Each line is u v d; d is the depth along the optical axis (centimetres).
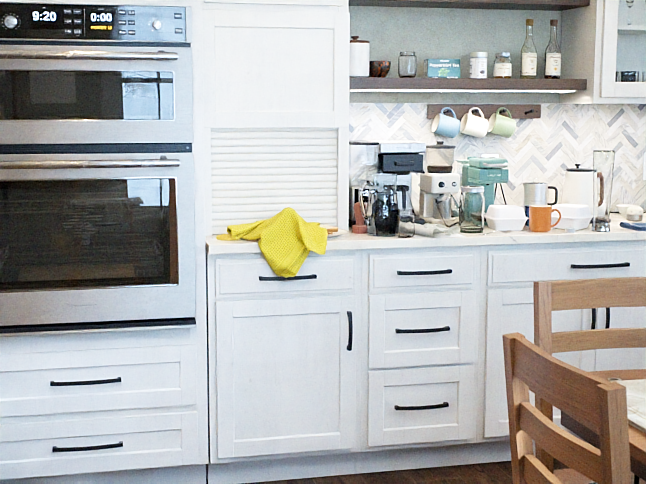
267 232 349.3
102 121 332.2
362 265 364.7
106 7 328.2
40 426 343.9
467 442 383.8
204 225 349.5
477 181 396.2
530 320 381.6
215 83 363.5
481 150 433.4
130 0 333.8
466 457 393.0
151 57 325.9
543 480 191.2
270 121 369.2
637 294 264.6
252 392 360.3
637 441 193.4
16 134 326.5
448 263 369.9
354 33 414.6
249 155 371.4
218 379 355.9
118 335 347.8
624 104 446.0
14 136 326.5
